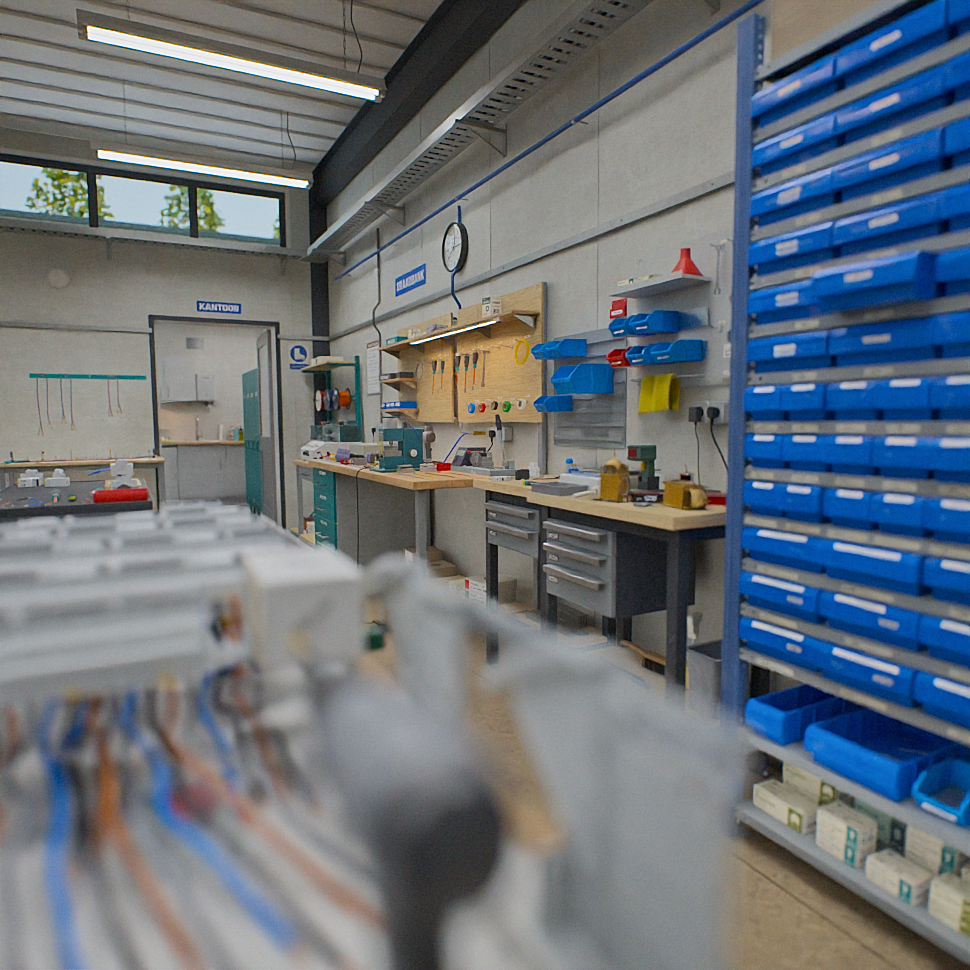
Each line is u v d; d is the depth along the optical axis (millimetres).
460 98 4133
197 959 439
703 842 317
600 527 2348
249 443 8580
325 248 6196
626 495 2295
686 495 2088
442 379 4431
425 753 239
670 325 2565
